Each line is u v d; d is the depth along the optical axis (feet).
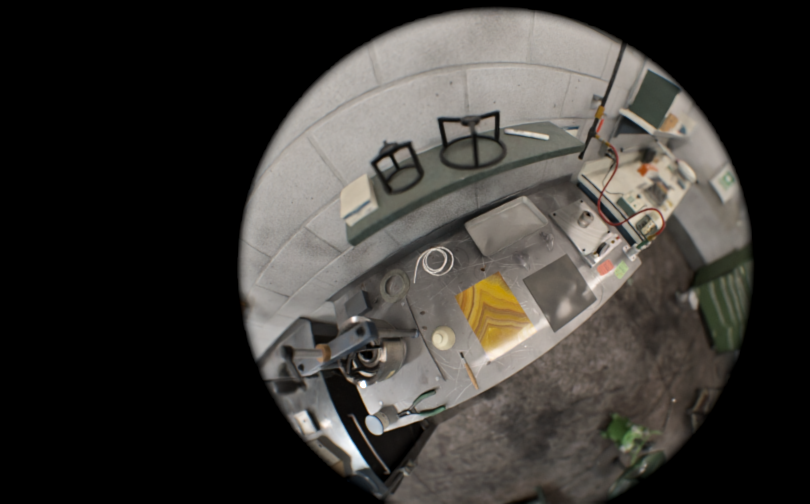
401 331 1.561
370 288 2.181
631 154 3.318
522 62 0.849
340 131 0.689
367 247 1.829
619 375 4.137
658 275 5.495
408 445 2.364
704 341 4.163
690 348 4.165
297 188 0.726
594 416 3.662
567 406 3.872
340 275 1.837
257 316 0.897
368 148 0.958
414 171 1.166
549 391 4.086
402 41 0.373
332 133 0.655
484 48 0.649
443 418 3.711
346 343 0.947
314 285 1.584
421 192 1.068
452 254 2.407
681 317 4.749
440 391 1.720
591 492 2.175
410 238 2.225
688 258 5.745
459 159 1.213
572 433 3.485
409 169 1.180
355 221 0.971
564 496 2.280
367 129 0.824
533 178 2.575
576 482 2.562
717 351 3.361
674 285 5.320
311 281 1.501
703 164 3.049
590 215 2.383
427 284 2.234
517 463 3.119
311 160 0.676
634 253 2.319
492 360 1.894
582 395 3.982
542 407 3.898
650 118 1.407
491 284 2.246
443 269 2.319
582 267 2.366
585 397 3.949
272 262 0.871
